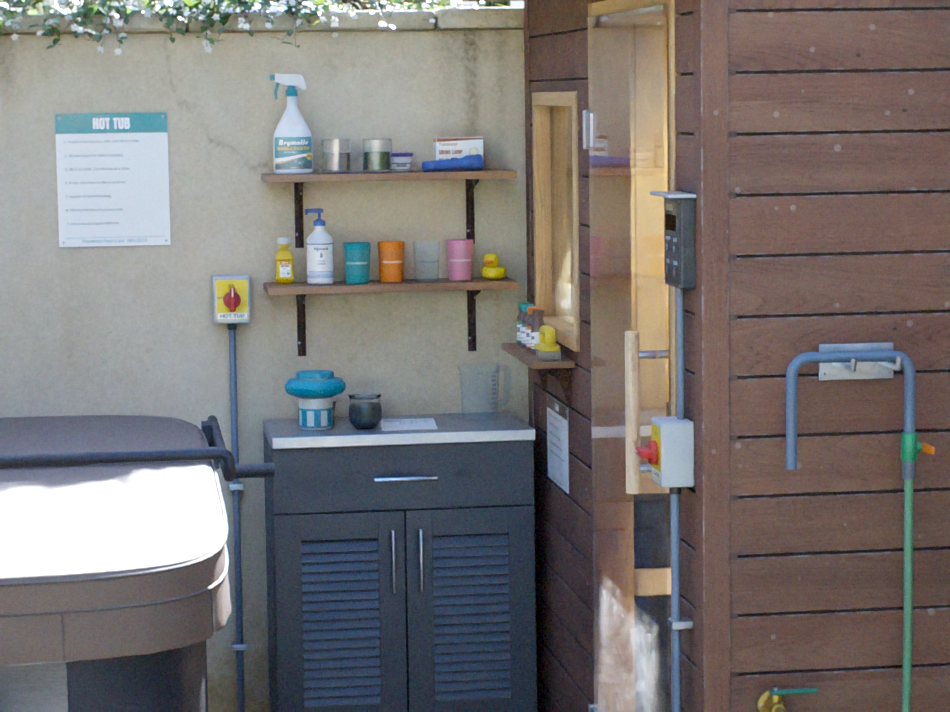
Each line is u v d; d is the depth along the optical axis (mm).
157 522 4517
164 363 6718
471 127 6774
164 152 6656
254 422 6771
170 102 6648
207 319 6723
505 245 6822
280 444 6405
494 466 6513
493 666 6573
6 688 4144
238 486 6741
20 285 6640
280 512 6443
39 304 6653
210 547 4321
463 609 6547
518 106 6787
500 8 6722
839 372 4792
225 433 6763
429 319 6812
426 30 6730
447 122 6763
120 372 6704
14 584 4082
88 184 6635
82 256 6656
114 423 5937
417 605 6522
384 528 6487
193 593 4232
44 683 4153
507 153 6796
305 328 6763
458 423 6633
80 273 6660
